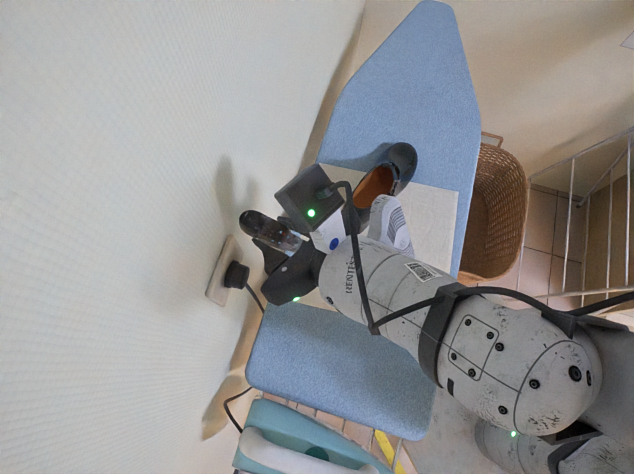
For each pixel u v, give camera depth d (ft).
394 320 0.906
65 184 0.592
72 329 0.712
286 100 1.818
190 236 1.147
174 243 1.050
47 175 0.553
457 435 2.192
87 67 0.568
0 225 0.499
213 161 1.155
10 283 0.542
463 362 0.728
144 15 0.658
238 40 1.076
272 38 1.358
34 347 0.626
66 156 0.578
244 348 2.643
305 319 2.245
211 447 2.471
